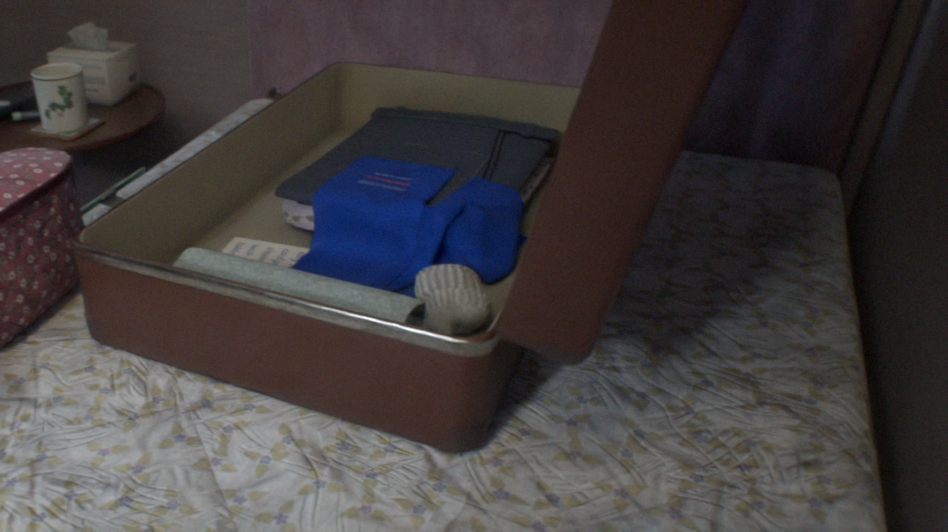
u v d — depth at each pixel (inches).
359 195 37.79
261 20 56.01
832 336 32.00
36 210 34.02
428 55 51.92
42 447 29.01
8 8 69.29
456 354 25.41
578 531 24.71
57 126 54.99
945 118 33.93
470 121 45.32
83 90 54.99
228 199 41.68
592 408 29.26
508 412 29.32
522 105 45.30
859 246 43.57
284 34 55.71
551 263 22.57
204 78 63.75
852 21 41.40
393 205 36.91
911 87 40.50
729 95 45.38
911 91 40.32
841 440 27.30
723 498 25.52
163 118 67.30
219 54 62.16
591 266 22.06
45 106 54.47
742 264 36.80
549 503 25.70
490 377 26.32
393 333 26.20
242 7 59.50
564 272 22.51
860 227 44.34
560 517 25.20
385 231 36.96
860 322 39.81
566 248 22.16
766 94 44.73
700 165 45.68
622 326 33.17
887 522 29.72
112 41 66.05
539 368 31.26
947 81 34.84
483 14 49.31
